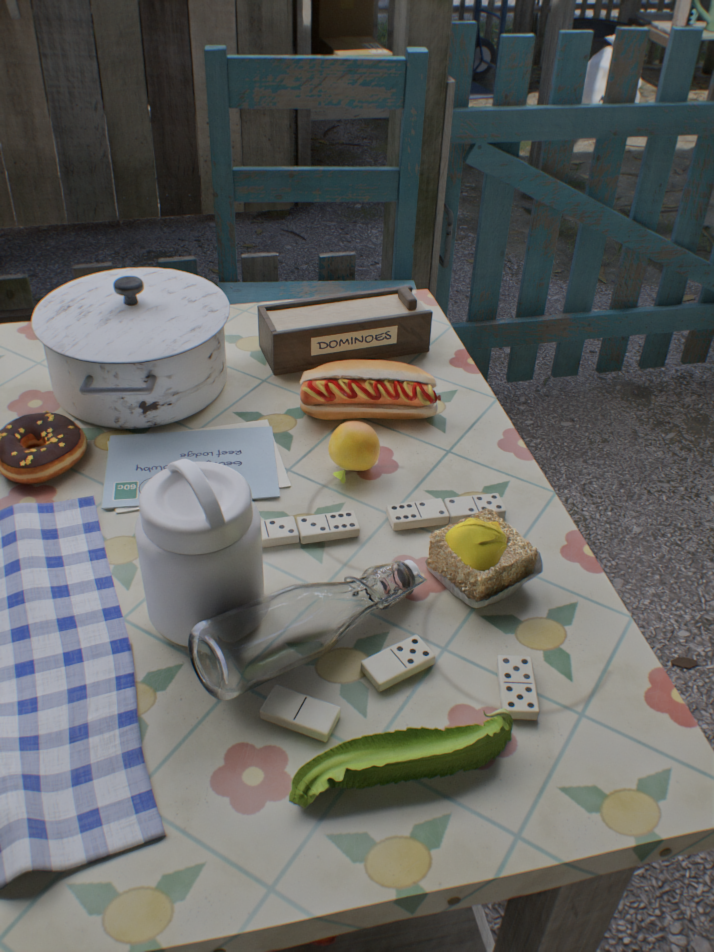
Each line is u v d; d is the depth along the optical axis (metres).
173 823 0.605
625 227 2.166
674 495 2.129
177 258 1.981
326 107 1.706
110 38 2.806
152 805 0.612
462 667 0.719
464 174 3.724
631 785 0.639
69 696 0.680
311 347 1.033
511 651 0.733
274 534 0.816
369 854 0.592
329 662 0.717
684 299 2.914
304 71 1.661
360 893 0.573
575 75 1.927
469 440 0.956
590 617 0.765
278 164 3.182
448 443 0.951
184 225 3.229
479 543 0.752
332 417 0.963
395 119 1.860
